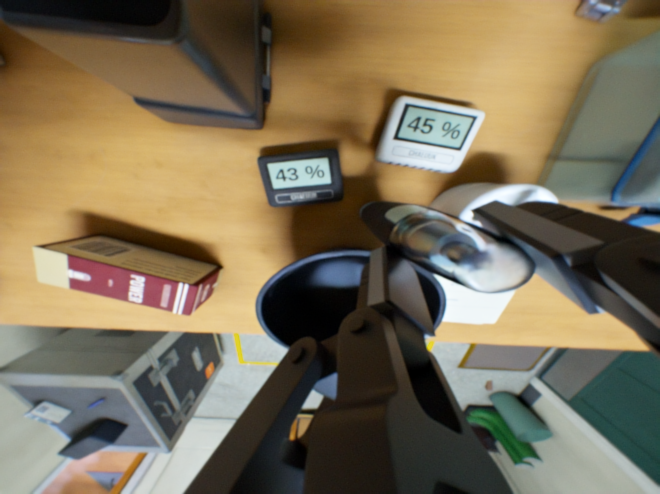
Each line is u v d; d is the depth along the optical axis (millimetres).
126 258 163
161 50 71
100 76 92
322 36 123
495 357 1483
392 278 59
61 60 130
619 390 1151
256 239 185
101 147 152
